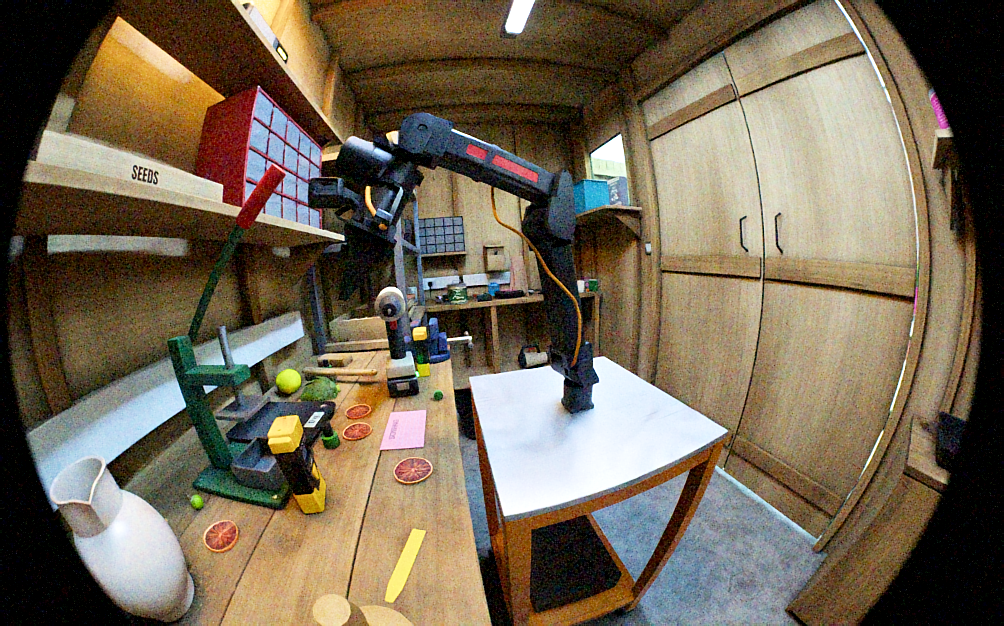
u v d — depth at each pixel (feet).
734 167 2.932
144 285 0.789
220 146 1.083
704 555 1.994
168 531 0.252
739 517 2.316
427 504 0.942
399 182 1.070
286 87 1.388
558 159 8.105
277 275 2.522
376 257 0.968
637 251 5.660
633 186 5.434
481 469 2.411
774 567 1.201
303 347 3.001
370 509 0.883
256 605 0.292
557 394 1.933
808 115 1.431
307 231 1.961
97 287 0.415
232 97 1.027
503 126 7.633
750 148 2.540
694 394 4.275
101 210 0.270
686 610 1.326
